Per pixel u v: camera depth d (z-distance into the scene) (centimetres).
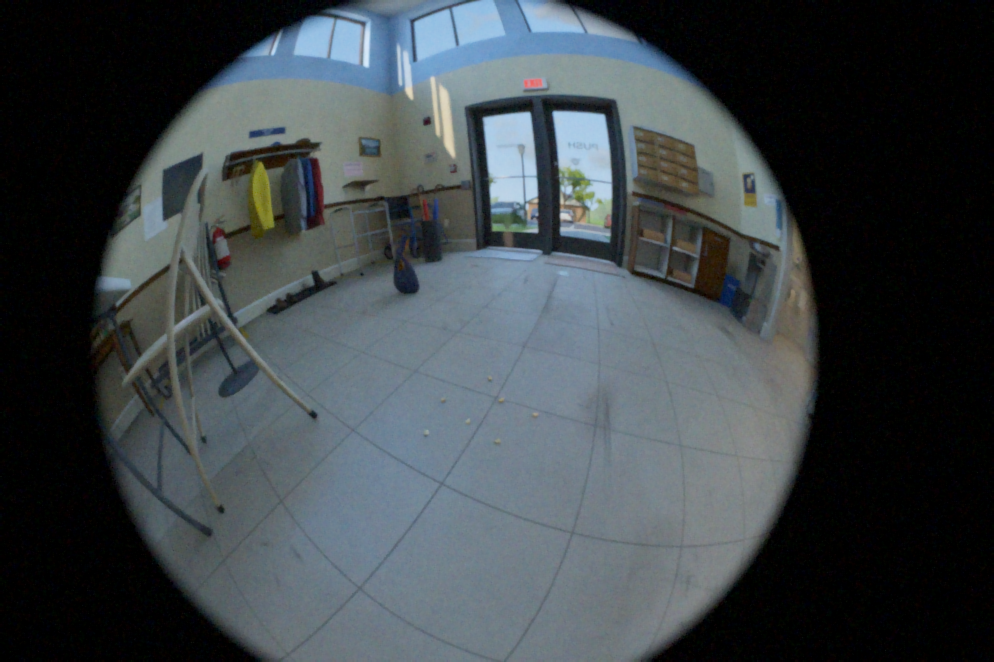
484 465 48.3
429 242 228.0
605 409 56.4
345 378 79.7
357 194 236.2
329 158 178.9
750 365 49.6
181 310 94.6
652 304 118.4
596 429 51.5
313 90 100.3
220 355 111.3
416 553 31.7
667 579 12.8
